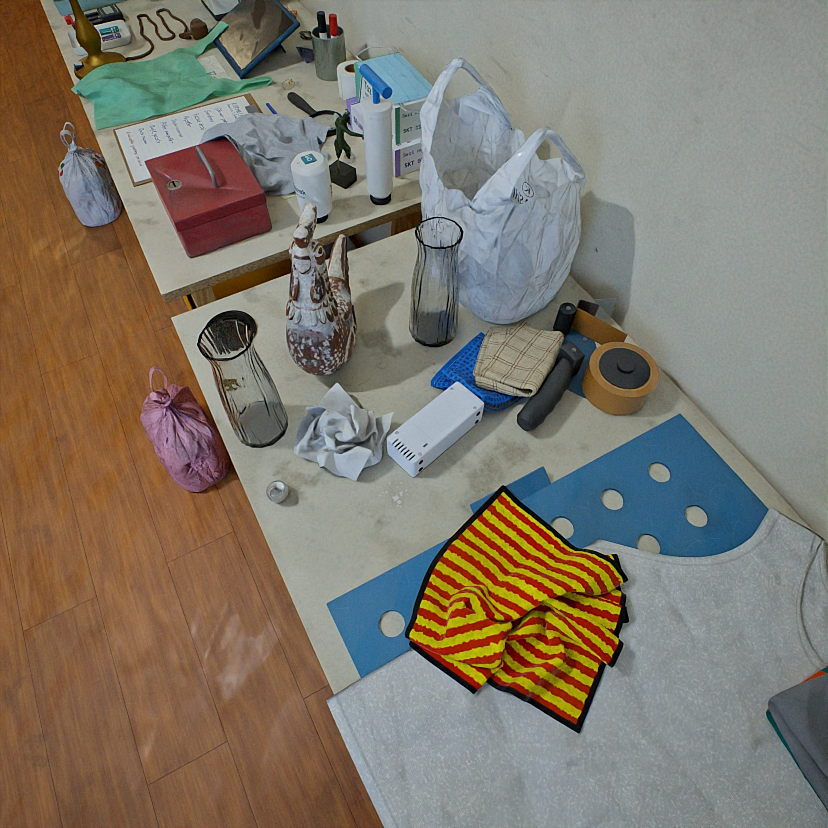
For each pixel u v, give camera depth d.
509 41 0.937
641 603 0.713
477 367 0.893
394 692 0.659
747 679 0.665
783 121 0.604
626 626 0.699
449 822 0.584
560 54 0.850
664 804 0.599
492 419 0.869
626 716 0.645
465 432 0.850
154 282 2.066
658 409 0.879
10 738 1.292
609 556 0.734
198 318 0.975
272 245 1.071
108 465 1.671
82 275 2.086
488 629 0.655
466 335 0.956
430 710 0.649
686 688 0.661
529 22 0.878
